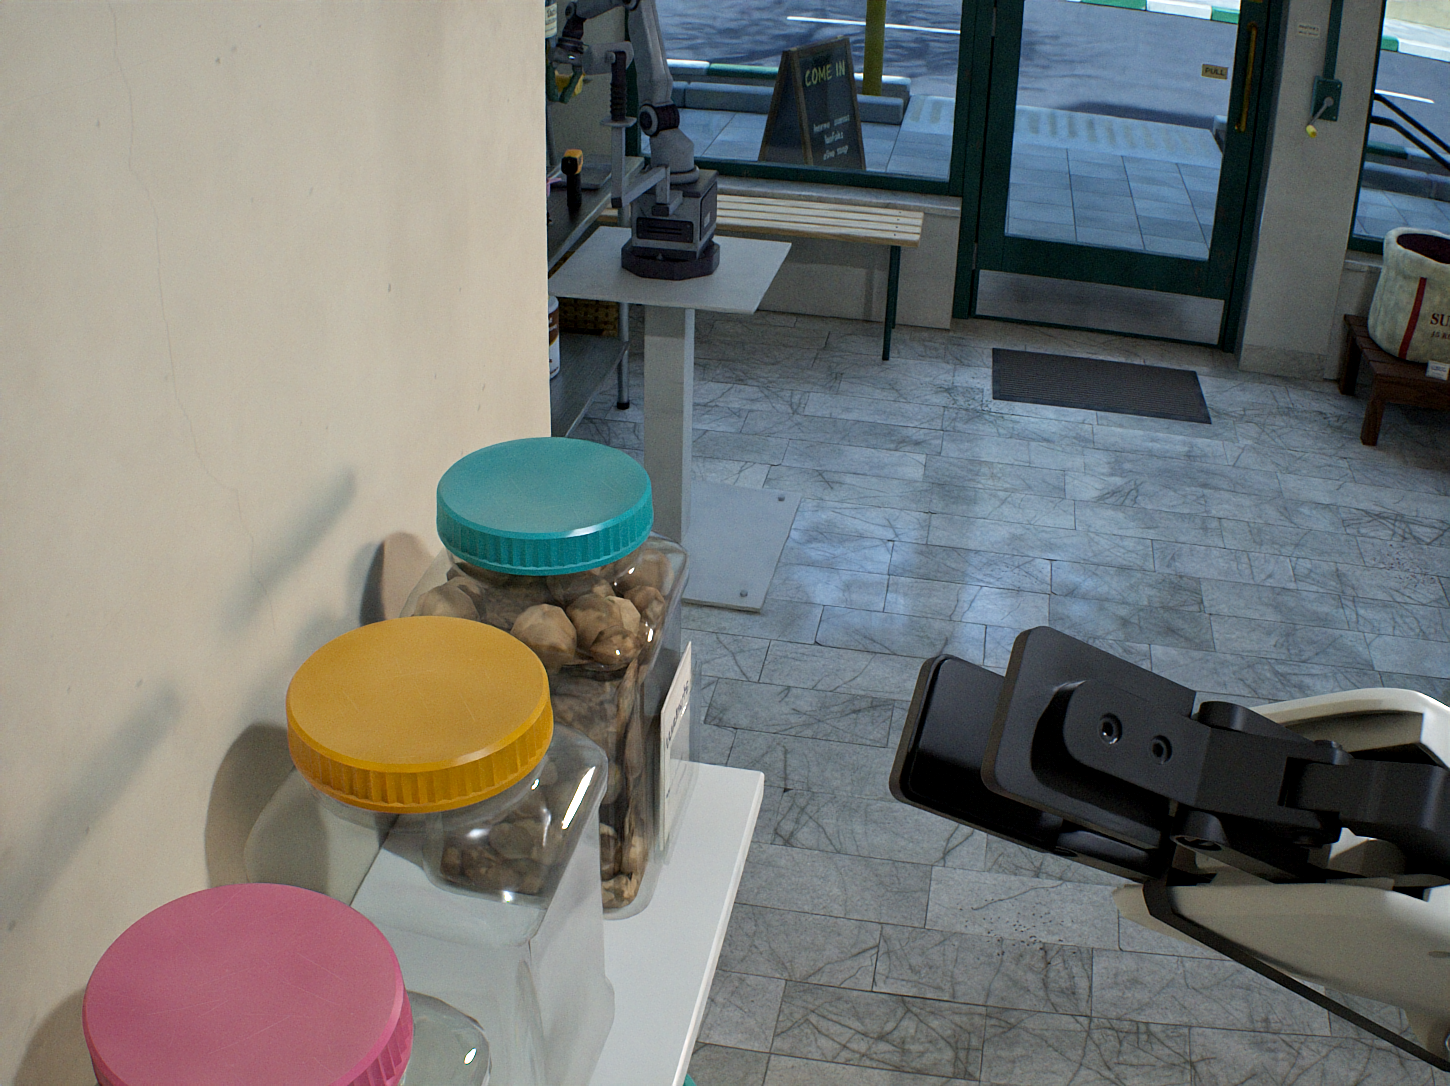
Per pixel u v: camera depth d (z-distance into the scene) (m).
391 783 0.537
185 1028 0.417
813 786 3.039
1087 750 0.266
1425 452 4.539
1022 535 3.966
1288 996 2.509
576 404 4.072
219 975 0.438
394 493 0.797
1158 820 0.276
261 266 0.605
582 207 3.792
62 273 0.459
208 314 0.566
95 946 0.523
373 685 0.577
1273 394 4.878
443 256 0.822
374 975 0.443
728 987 2.546
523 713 0.564
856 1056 2.411
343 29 0.644
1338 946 0.287
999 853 2.866
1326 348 4.950
